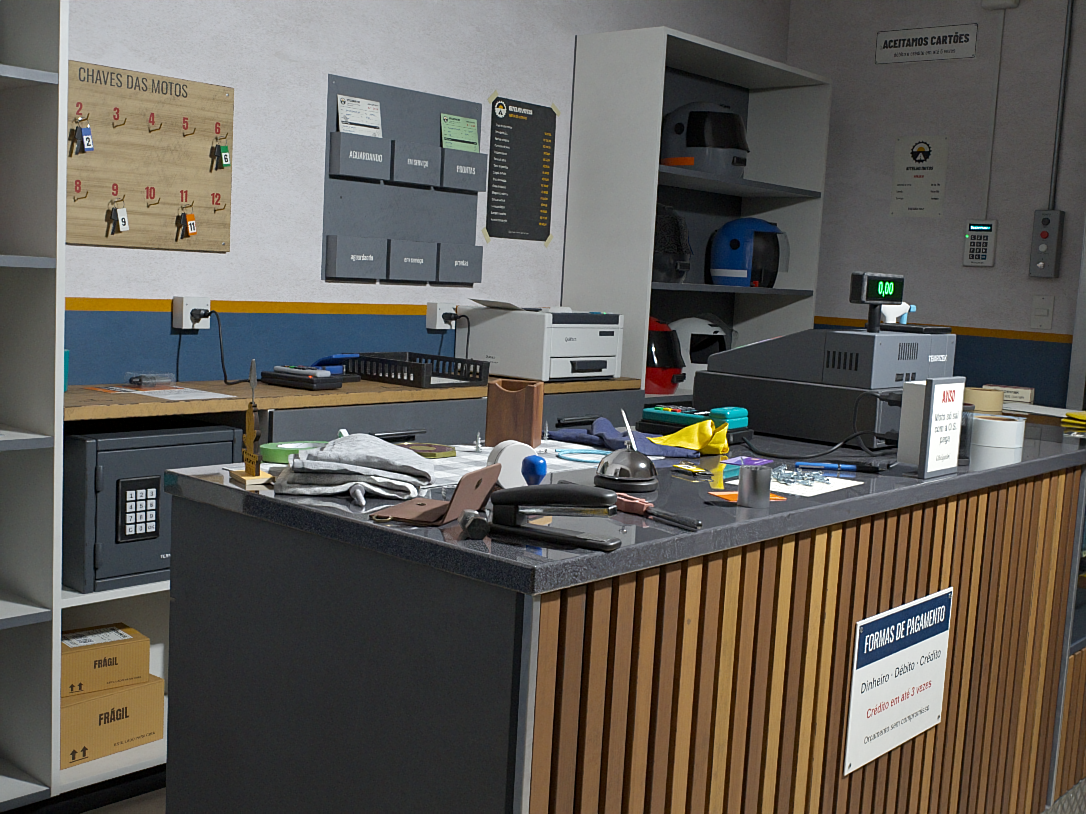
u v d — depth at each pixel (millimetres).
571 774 1275
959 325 4560
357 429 3024
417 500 1434
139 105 2878
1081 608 2781
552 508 1295
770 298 4765
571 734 1267
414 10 3489
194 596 1573
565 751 1263
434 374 3526
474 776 1259
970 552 2009
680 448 1951
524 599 1201
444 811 1291
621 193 3915
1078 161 4257
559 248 4068
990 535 2065
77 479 2554
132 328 2947
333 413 2962
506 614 1219
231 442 2792
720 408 2149
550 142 3974
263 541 1472
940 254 4594
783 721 1606
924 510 1859
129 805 2707
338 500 1449
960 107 4518
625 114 3890
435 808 1299
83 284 2842
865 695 1766
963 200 4527
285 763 1465
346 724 1388
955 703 2035
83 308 2848
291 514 1418
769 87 4721
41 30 2419
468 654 1256
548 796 1249
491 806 1246
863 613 1750
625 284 3922
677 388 4320
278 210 3222
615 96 3912
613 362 3758
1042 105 4327
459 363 3742
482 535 1279
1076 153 4260
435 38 3559
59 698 2532
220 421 2964
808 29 4901
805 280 4664
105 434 2613
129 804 2712
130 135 2869
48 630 2515
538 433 1963
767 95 4731
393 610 1327
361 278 3453
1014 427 2304
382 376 3308
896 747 1877
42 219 2451
